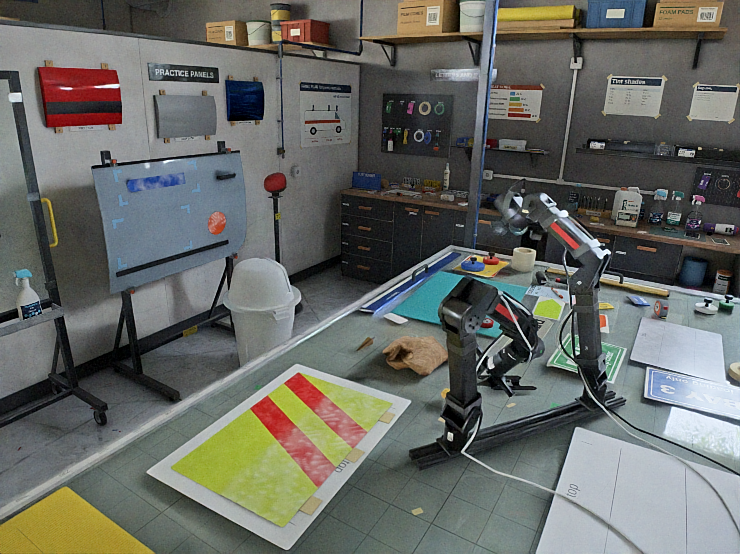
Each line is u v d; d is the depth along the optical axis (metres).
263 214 4.281
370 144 5.254
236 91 3.676
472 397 1.158
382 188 4.925
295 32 4.928
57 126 2.659
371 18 4.837
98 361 3.186
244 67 3.750
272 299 2.960
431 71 4.667
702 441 1.285
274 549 0.951
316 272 5.140
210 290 3.930
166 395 2.968
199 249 3.211
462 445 1.187
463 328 1.040
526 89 4.263
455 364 1.117
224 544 0.957
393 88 4.930
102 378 3.119
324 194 4.991
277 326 3.041
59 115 2.639
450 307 1.065
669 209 3.933
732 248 3.227
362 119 5.219
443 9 4.090
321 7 5.095
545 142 4.307
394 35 4.332
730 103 3.509
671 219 3.802
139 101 3.070
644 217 4.050
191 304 3.789
